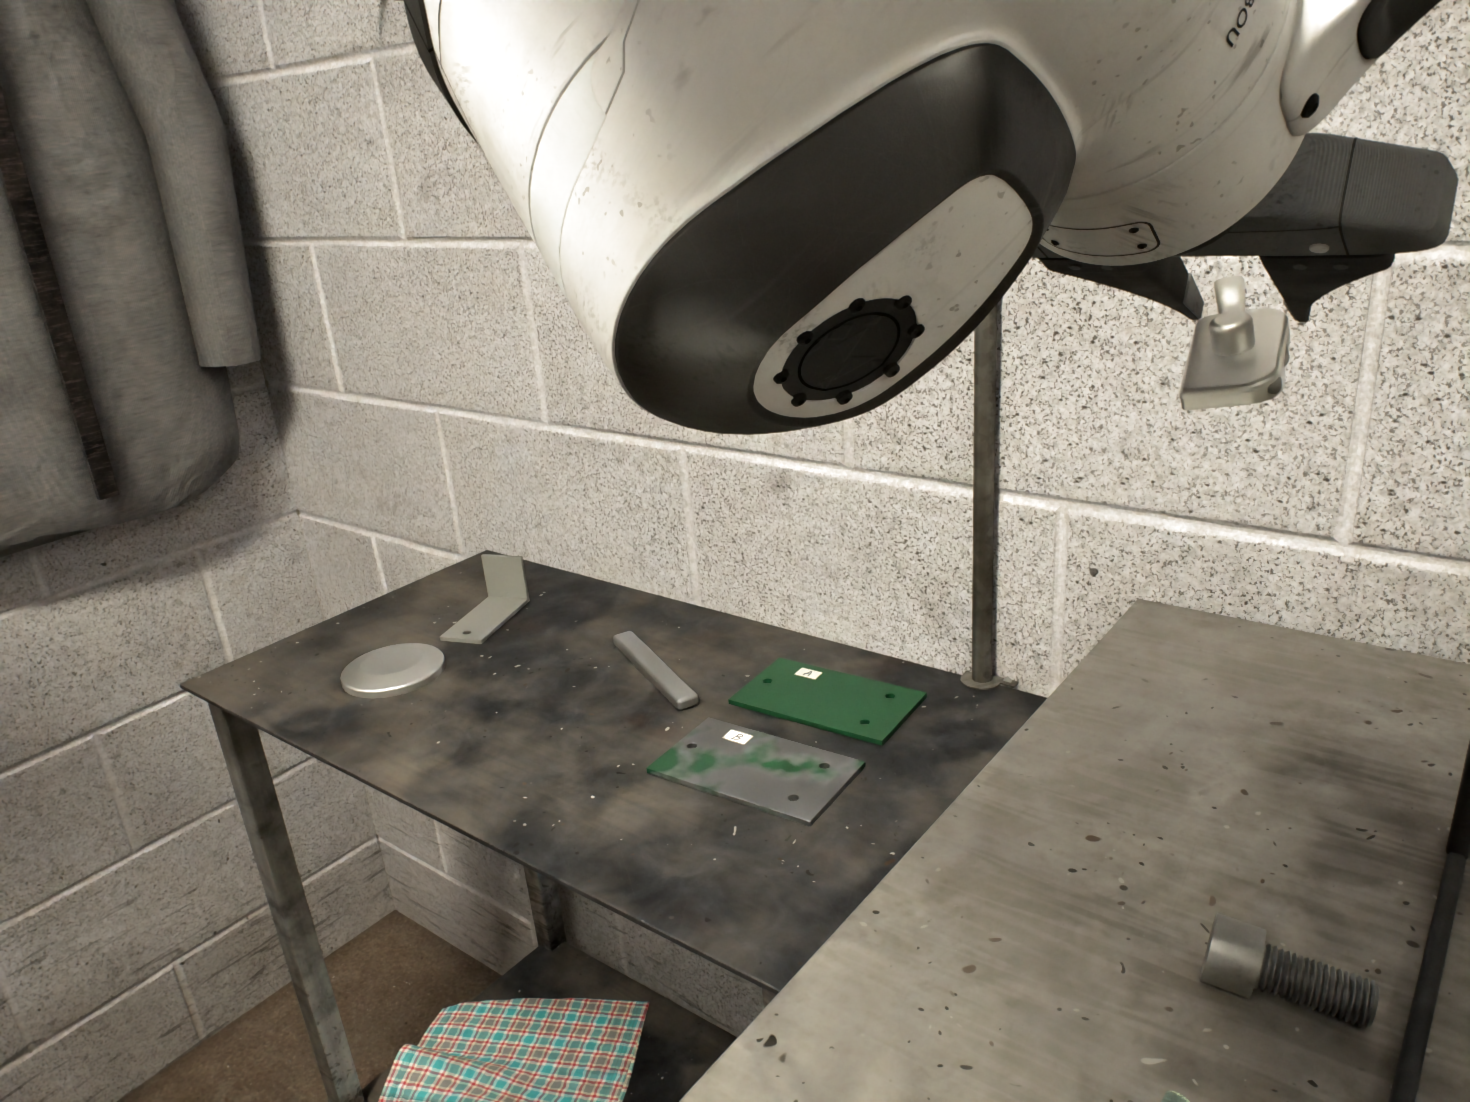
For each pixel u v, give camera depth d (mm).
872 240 205
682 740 892
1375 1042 432
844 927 517
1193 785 601
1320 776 600
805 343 221
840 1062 443
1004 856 557
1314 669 708
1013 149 206
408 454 1409
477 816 821
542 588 1226
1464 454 680
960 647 973
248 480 1577
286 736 956
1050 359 827
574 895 1536
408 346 1328
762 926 686
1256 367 395
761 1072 442
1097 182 257
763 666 1012
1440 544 705
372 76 1198
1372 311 686
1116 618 868
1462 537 696
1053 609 902
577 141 224
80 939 1496
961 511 923
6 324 1196
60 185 1221
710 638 1075
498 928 1715
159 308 1332
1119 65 215
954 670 986
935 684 957
